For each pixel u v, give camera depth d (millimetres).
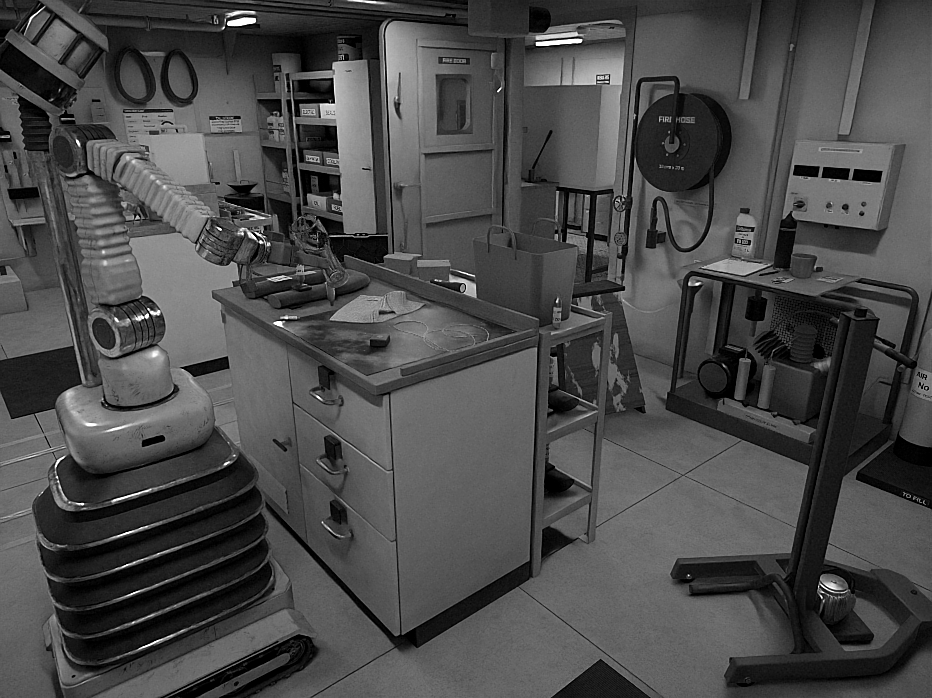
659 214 3830
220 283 3816
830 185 2963
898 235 2916
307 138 6321
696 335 3823
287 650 1848
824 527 1875
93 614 1566
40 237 5564
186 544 1612
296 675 1862
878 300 3038
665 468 2899
